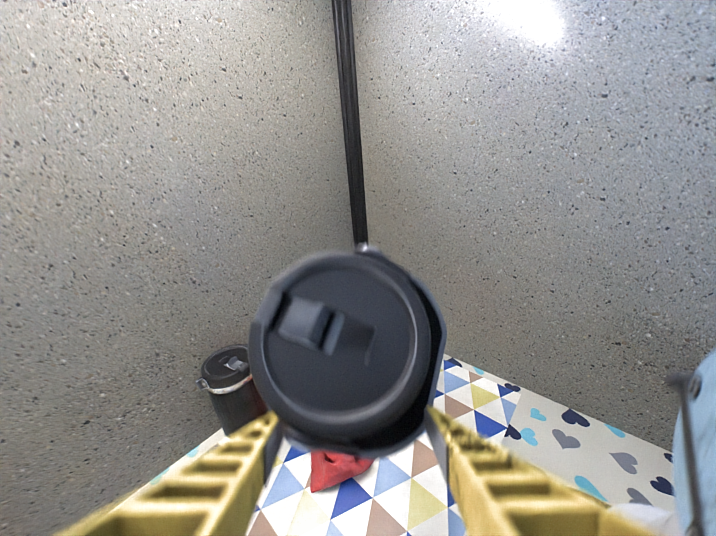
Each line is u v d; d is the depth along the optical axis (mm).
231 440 102
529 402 555
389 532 386
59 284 349
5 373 331
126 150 370
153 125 386
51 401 366
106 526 67
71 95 325
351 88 598
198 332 490
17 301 326
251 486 87
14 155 303
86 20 322
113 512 69
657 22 317
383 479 449
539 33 386
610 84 357
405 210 636
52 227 335
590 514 69
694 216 348
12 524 362
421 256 650
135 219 392
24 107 302
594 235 421
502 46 418
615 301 431
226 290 512
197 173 438
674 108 330
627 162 371
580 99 381
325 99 589
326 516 410
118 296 396
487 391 587
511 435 497
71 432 388
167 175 410
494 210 505
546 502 71
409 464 466
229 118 457
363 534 387
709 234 345
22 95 299
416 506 411
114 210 374
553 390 546
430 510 405
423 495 423
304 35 525
